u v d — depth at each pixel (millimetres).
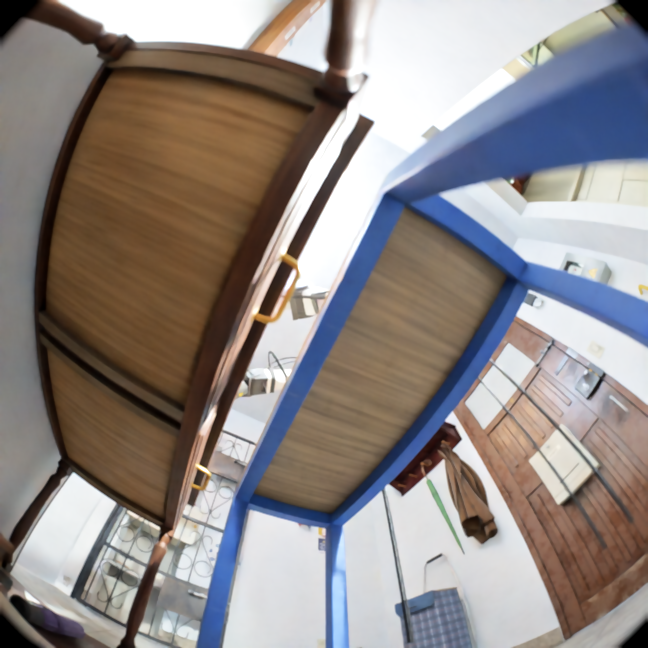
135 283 296
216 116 228
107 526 900
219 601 292
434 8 358
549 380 1226
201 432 390
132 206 260
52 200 231
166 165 246
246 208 270
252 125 235
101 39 102
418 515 1630
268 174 257
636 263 751
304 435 511
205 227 276
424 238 380
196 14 227
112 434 400
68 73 119
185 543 1158
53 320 306
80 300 302
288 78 202
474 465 1453
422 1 346
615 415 699
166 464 420
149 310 310
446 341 440
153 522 506
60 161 205
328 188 367
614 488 525
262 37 449
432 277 401
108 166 236
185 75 200
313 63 896
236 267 276
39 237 243
